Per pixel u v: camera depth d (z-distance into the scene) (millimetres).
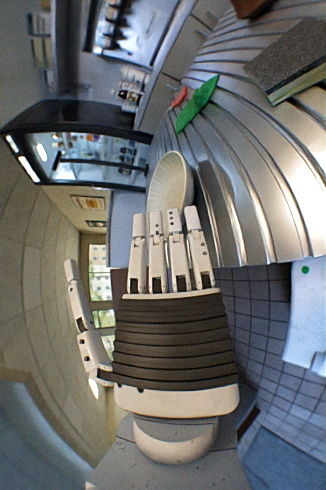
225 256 143
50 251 1819
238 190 122
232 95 95
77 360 1570
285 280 444
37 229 1352
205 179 178
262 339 462
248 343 545
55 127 317
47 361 660
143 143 648
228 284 855
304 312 166
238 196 123
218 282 960
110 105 571
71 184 854
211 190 167
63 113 341
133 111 539
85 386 1150
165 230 286
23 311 699
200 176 195
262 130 74
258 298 590
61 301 1973
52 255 1902
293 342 157
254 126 81
